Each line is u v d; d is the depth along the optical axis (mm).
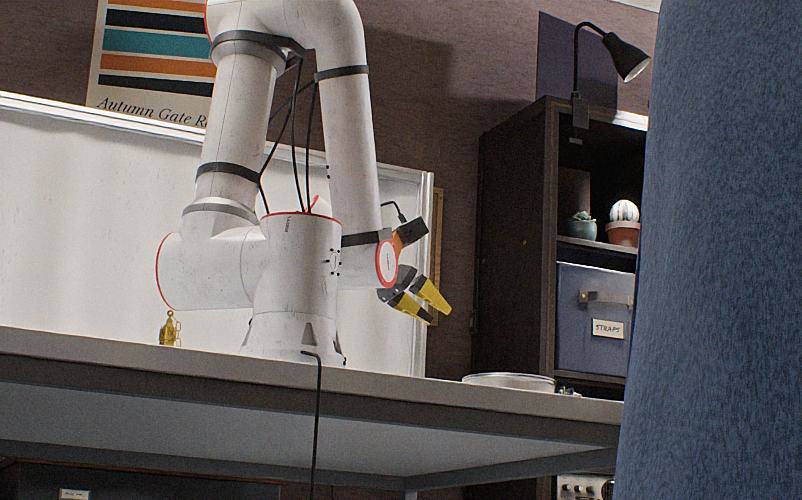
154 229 2879
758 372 539
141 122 2861
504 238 3576
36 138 2811
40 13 3404
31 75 3359
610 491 3244
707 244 602
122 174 2866
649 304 691
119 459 2677
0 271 2714
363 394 1752
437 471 2776
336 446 2394
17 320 2720
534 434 1858
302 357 1739
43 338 1590
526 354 3366
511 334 3457
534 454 2362
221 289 1836
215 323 2873
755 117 590
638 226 3553
